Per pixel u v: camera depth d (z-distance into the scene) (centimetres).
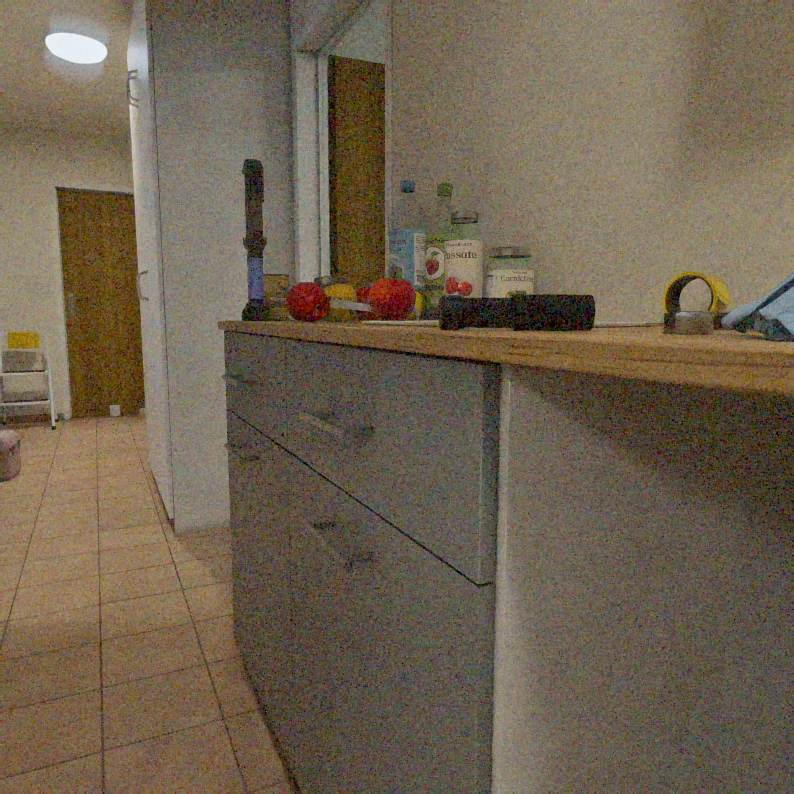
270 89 258.2
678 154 93.2
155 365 281.6
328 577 91.7
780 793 77.1
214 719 142.6
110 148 536.0
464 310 56.4
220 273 258.1
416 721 67.3
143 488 332.0
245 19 250.8
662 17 94.4
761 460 67.8
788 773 77.4
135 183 332.1
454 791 60.4
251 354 129.2
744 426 65.9
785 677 74.7
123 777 124.7
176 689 154.0
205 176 251.2
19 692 152.7
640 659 63.1
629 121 101.2
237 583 157.8
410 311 99.4
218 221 255.3
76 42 337.5
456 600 58.0
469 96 142.5
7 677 159.0
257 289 139.0
